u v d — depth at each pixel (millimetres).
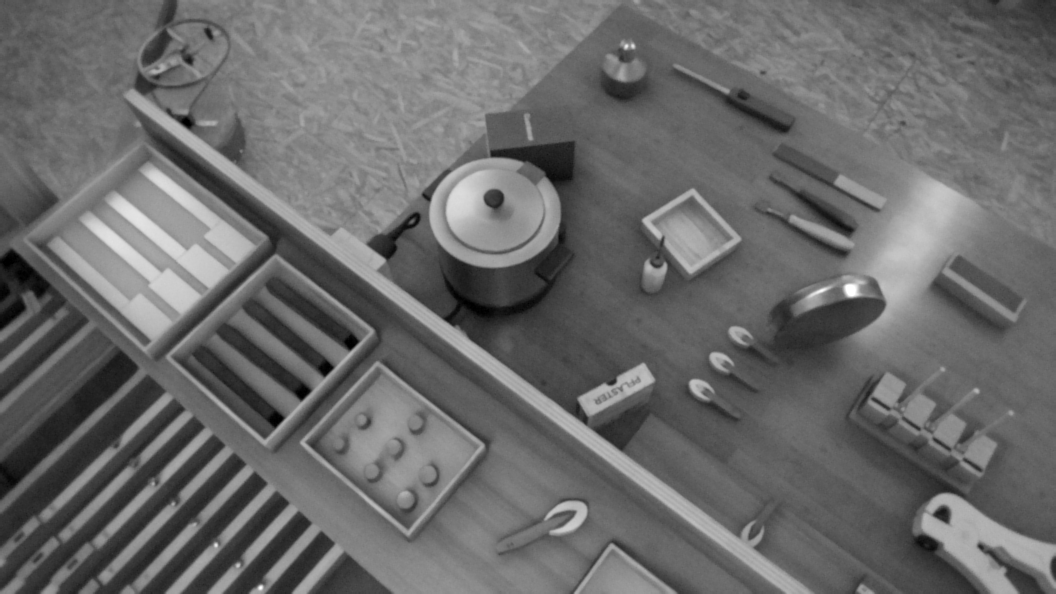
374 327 655
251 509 842
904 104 2289
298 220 643
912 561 874
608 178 1107
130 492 871
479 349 593
